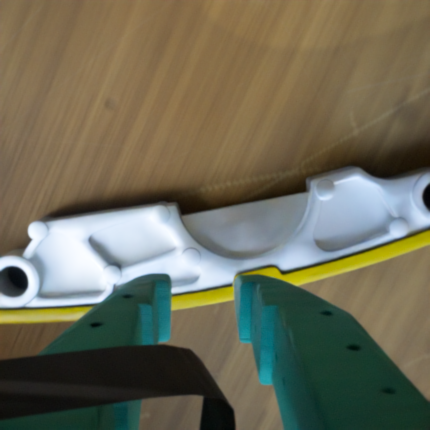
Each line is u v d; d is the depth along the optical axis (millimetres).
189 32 126
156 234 129
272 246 130
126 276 130
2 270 129
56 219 128
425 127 131
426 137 132
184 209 133
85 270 130
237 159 131
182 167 131
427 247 137
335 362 76
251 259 128
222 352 140
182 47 126
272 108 129
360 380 72
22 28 125
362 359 77
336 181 125
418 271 138
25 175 131
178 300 127
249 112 130
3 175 131
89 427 63
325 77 128
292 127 130
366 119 131
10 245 134
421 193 125
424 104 130
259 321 94
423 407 67
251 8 125
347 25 126
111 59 126
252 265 128
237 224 129
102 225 126
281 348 87
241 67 128
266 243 129
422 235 126
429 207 133
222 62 127
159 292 102
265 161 132
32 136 129
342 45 127
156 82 128
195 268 130
